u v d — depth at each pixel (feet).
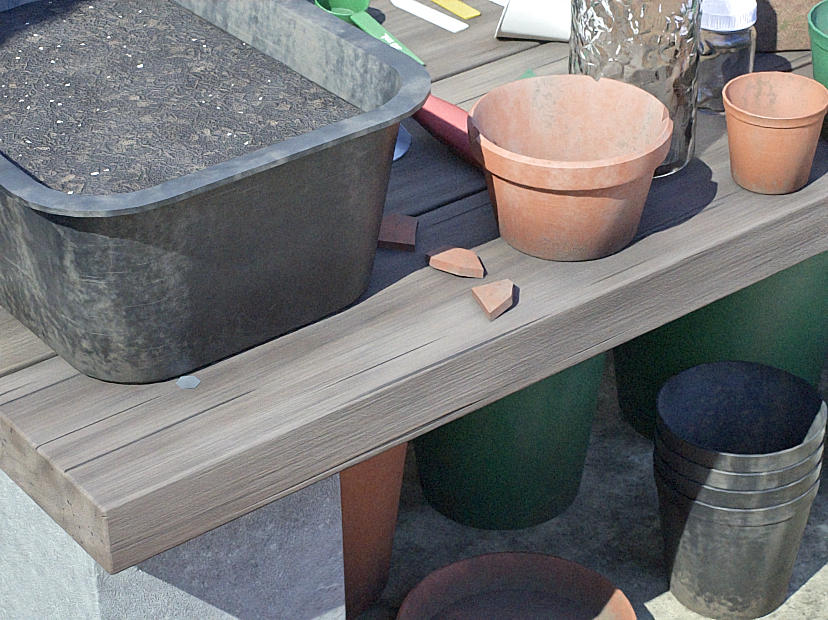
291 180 4.187
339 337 4.423
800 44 5.588
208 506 4.088
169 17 4.967
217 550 4.406
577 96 4.842
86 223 3.980
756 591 5.796
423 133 5.231
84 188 4.246
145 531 4.012
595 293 4.559
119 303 4.115
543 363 4.537
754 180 4.904
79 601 4.326
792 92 4.980
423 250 4.731
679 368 6.354
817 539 6.185
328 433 4.212
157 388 4.269
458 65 5.569
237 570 4.468
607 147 4.840
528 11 5.588
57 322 4.259
